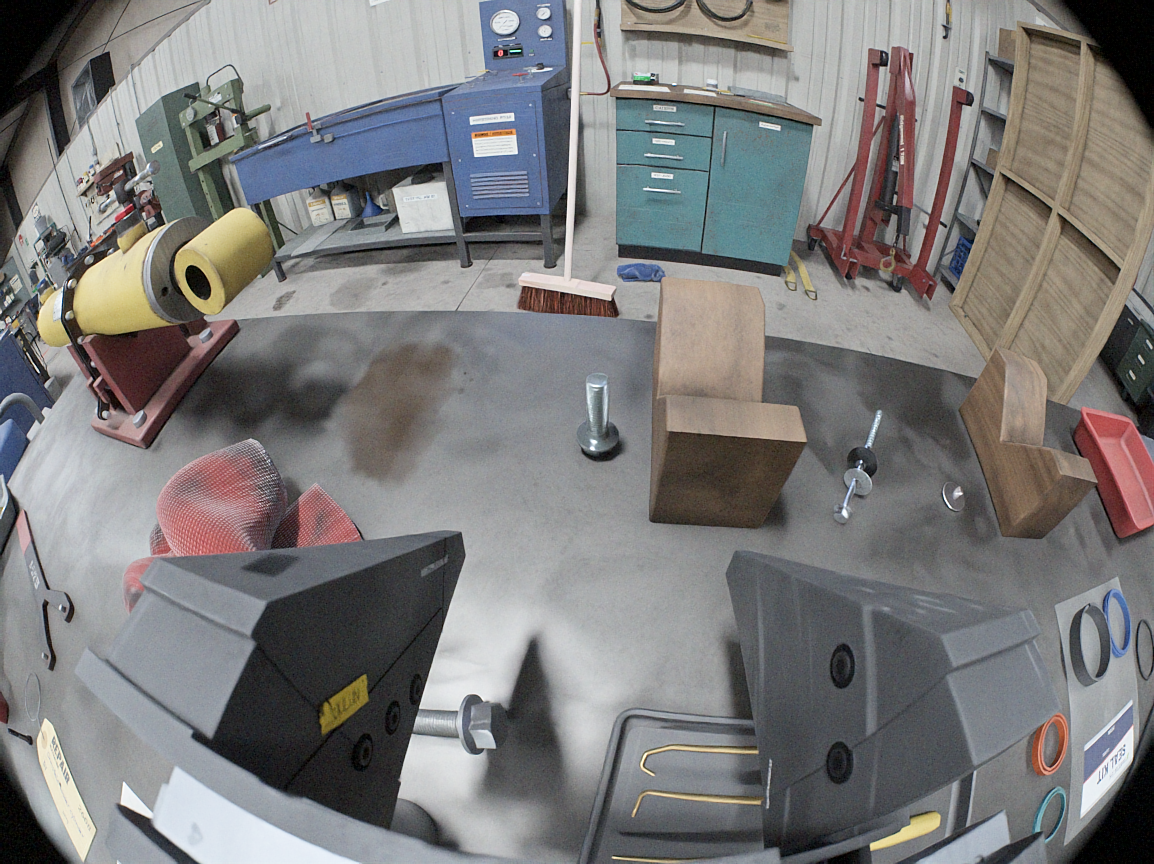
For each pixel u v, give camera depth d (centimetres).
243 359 34.2
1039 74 54.7
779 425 16.8
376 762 6.3
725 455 17.4
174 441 27.6
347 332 34.9
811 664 6.9
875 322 179.6
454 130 158.5
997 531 19.0
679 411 17.5
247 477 19.7
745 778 13.3
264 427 27.9
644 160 169.8
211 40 141.6
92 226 265.3
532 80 148.5
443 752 14.9
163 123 159.6
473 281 207.2
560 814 13.1
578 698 16.6
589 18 158.8
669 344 23.4
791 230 178.8
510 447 25.7
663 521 21.9
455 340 32.8
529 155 165.4
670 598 19.4
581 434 24.7
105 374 23.8
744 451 17.1
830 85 156.4
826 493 22.5
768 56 155.3
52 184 193.9
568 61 174.7
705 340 23.1
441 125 157.2
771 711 8.0
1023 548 17.7
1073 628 12.2
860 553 19.8
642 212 190.2
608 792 13.4
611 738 14.1
